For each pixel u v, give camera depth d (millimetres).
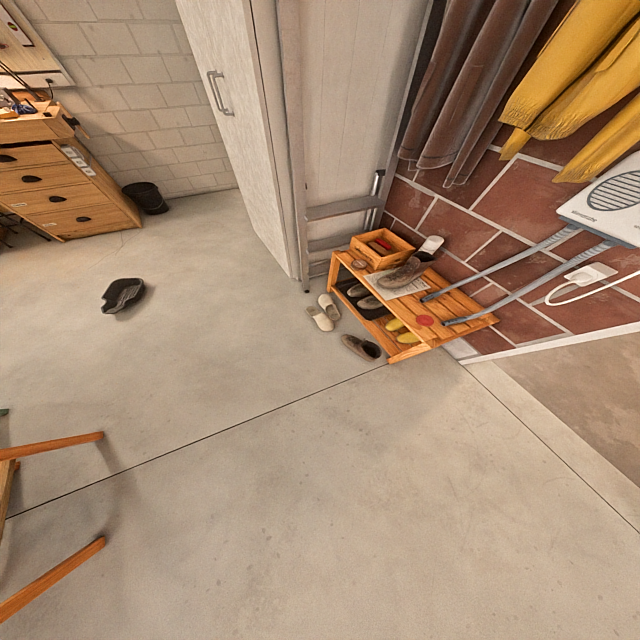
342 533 782
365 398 1063
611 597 697
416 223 965
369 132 755
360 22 511
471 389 1092
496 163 618
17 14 1125
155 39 1359
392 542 769
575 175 421
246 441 952
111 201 1652
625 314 544
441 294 918
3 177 1322
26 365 1156
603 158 383
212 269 1612
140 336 1266
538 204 583
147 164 1920
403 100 676
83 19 1216
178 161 1985
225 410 1027
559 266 575
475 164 647
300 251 1098
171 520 800
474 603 689
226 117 897
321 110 643
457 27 446
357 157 825
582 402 1057
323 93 608
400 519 805
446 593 701
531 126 402
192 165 2054
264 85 548
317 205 967
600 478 880
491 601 691
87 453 922
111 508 819
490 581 716
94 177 1532
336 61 557
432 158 619
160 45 1386
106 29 1268
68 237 1802
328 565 736
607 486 865
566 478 880
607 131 353
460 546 764
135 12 1254
